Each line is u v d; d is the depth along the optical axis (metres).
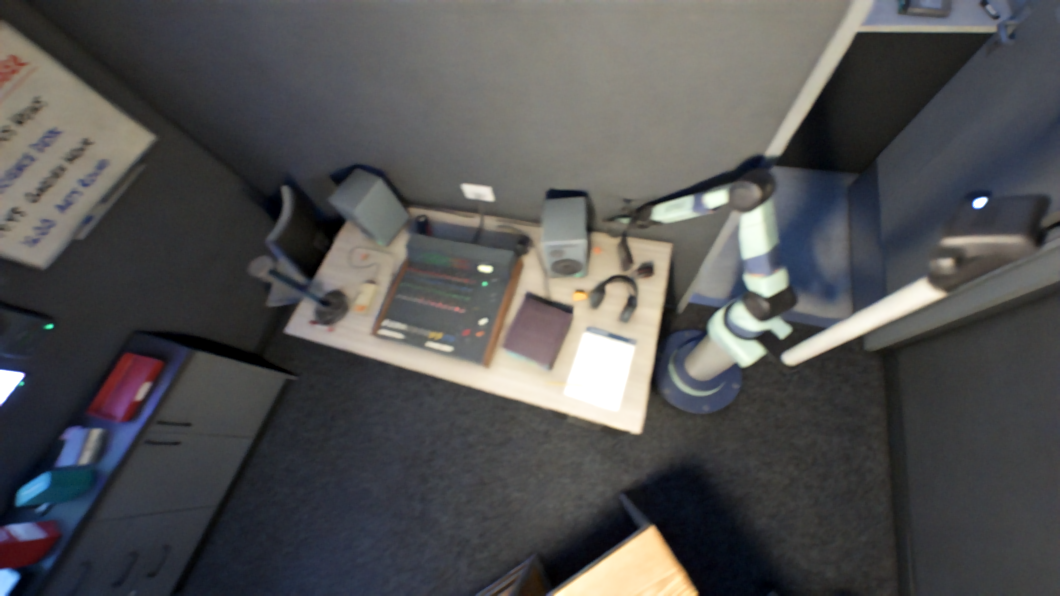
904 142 1.907
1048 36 1.278
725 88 0.926
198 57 1.376
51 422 1.654
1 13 1.323
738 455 1.853
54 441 1.675
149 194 1.820
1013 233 0.545
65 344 1.646
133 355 1.784
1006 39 1.377
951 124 1.623
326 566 1.949
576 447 1.990
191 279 2.069
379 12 1.006
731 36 0.819
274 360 2.524
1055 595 1.067
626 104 1.046
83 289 1.666
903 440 1.703
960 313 1.451
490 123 1.259
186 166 1.941
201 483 1.959
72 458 1.539
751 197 0.981
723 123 1.014
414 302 1.574
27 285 1.508
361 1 0.992
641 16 0.834
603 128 1.144
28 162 1.440
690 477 1.847
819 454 1.799
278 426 2.320
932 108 1.759
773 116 0.956
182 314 2.062
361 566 1.922
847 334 0.952
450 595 1.807
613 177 1.326
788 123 0.954
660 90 0.980
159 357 1.769
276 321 2.623
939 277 0.694
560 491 1.915
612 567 0.950
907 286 0.764
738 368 1.977
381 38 1.078
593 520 1.839
